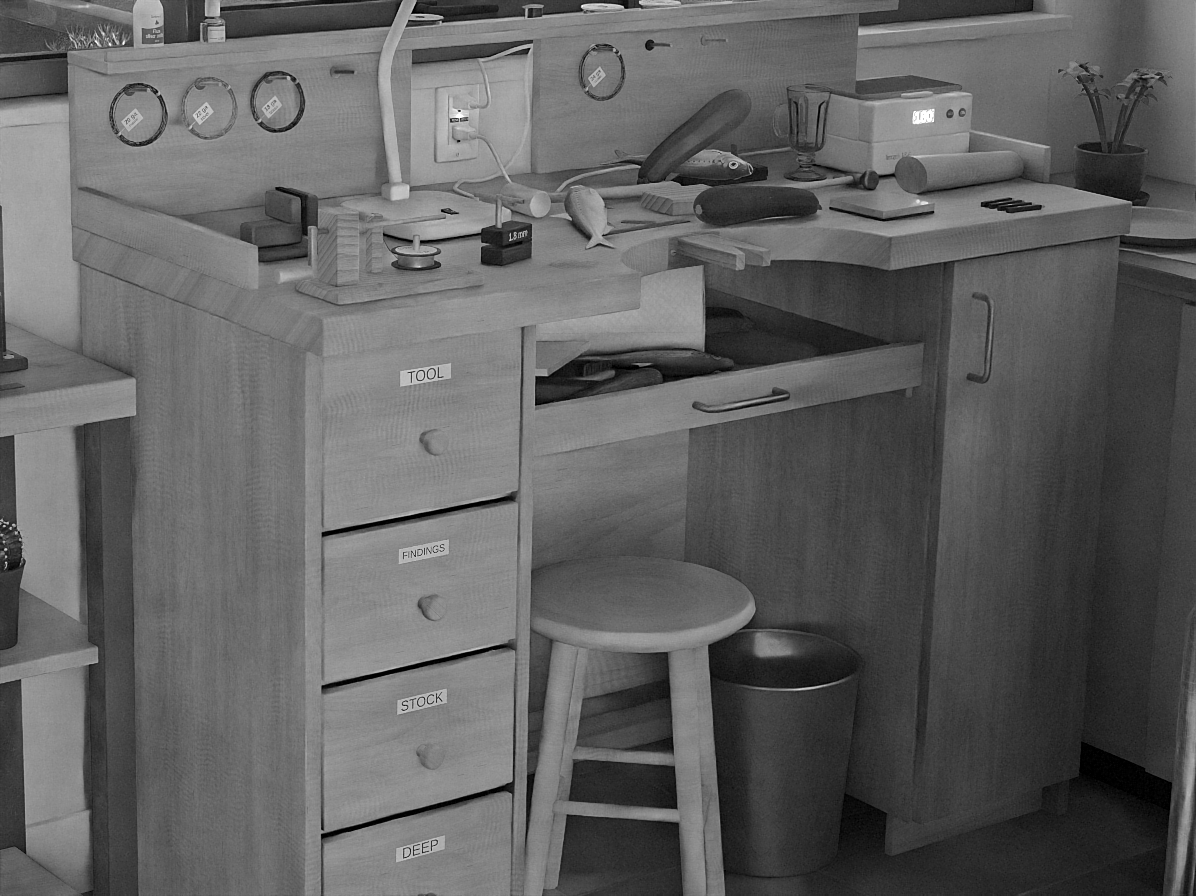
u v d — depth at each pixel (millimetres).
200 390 3473
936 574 3957
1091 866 4093
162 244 3494
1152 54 4730
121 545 3407
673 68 4178
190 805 3646
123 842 3506
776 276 4119
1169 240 4183
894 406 3966
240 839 3558
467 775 3562
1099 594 4281
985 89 4625
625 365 3884
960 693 4041
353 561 3382
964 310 3871
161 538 3604
